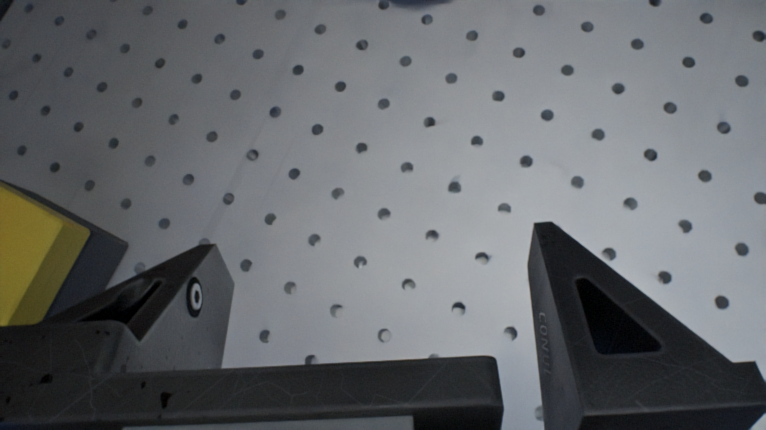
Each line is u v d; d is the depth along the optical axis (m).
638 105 0.276
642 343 0.110
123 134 0.315
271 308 0.280
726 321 0.248
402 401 0.076
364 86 0.299
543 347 0.126
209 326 0.126
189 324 0.115
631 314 0.110
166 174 0.305
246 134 0.303
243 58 0.314
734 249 0.254
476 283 0.268
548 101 0.283
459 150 0.284
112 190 0.308
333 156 0.293
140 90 0.319
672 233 0.260
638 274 0.258
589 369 0.103
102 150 0.314
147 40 0.327
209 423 0.079
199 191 0.300
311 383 0.079
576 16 0.291
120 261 0.297
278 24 0.316
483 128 0.285
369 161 0.289
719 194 0.260
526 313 0.261
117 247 0.289
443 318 0.266
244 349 0.277
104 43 0.331
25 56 0.337
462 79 0.292
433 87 0.294
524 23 0.294
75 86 0.327
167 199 0.301
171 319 0.107
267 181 0.295
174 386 0.081
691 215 0.260
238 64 0.314
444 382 0.077
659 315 0.109
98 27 0.334
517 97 0.286
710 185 0.262
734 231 0.256
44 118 0.325
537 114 0.282
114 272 0.296
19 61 0.337
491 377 0.077
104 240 0.277
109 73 0.325
